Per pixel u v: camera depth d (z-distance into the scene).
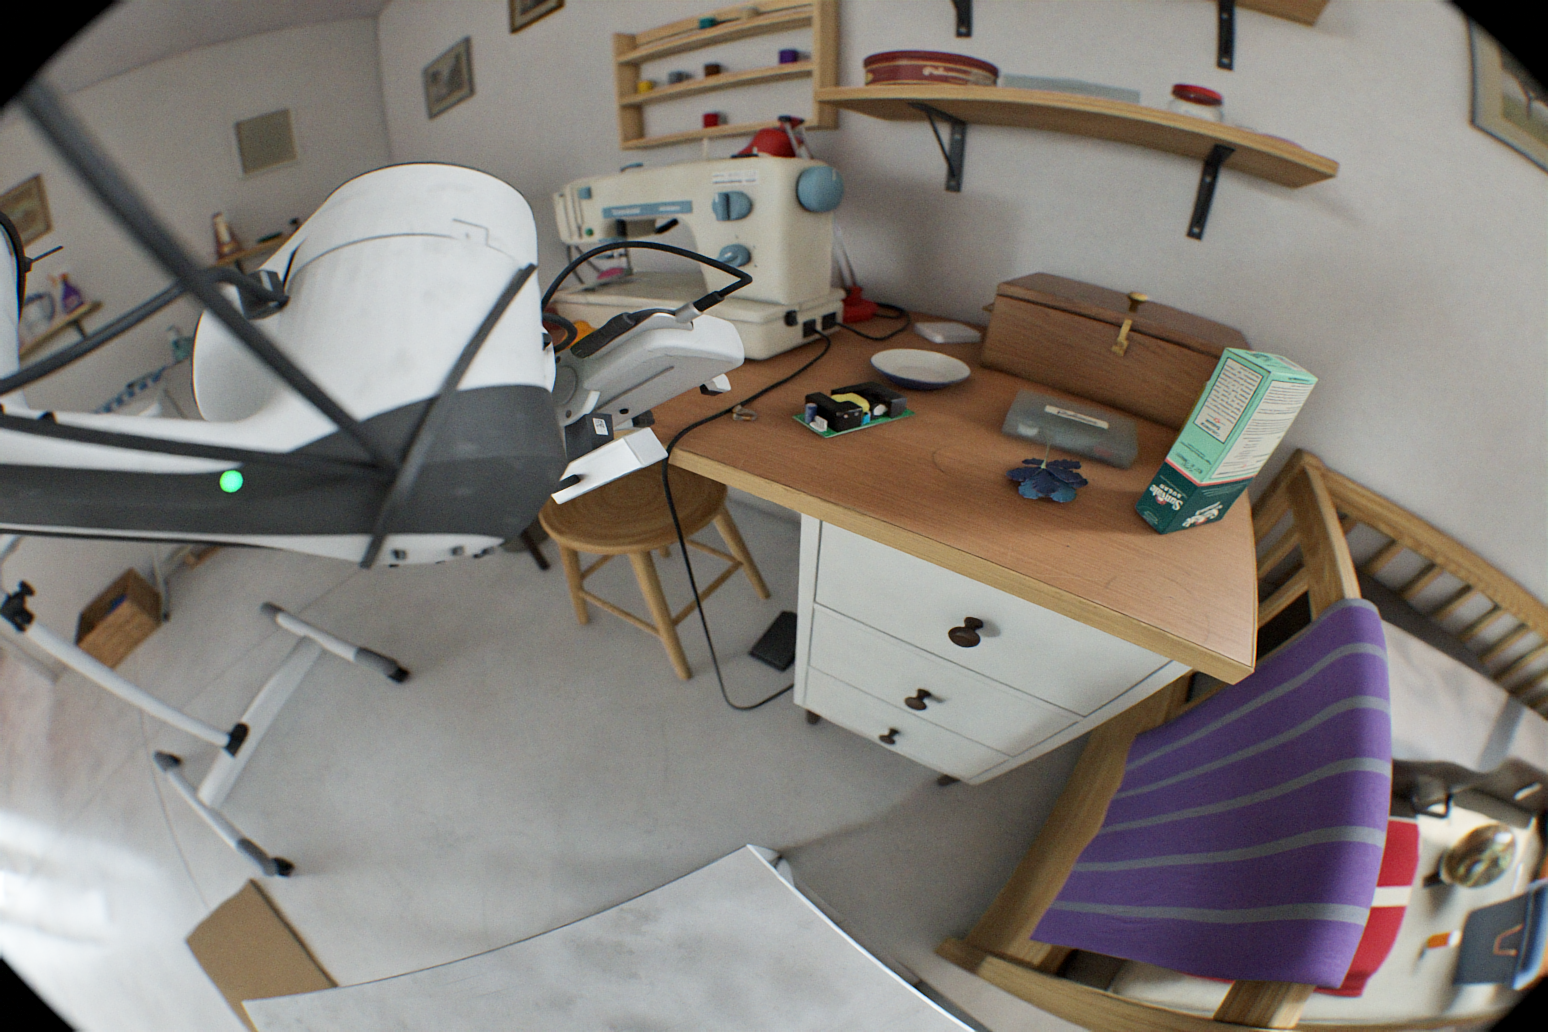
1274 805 0.235
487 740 0.869
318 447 0.088
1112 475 0.392
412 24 0.518
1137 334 0.421
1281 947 0.105
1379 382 0.373
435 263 0.104
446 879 0.610
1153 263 0.494
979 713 0.504
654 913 0.177
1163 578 0.296
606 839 0.726
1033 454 0.414
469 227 0.112
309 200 0.990
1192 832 0.308
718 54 0.501
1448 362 0.270
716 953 0.160
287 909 0.443
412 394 0.101
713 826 0.759
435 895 0.577
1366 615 0.273
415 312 0.101
